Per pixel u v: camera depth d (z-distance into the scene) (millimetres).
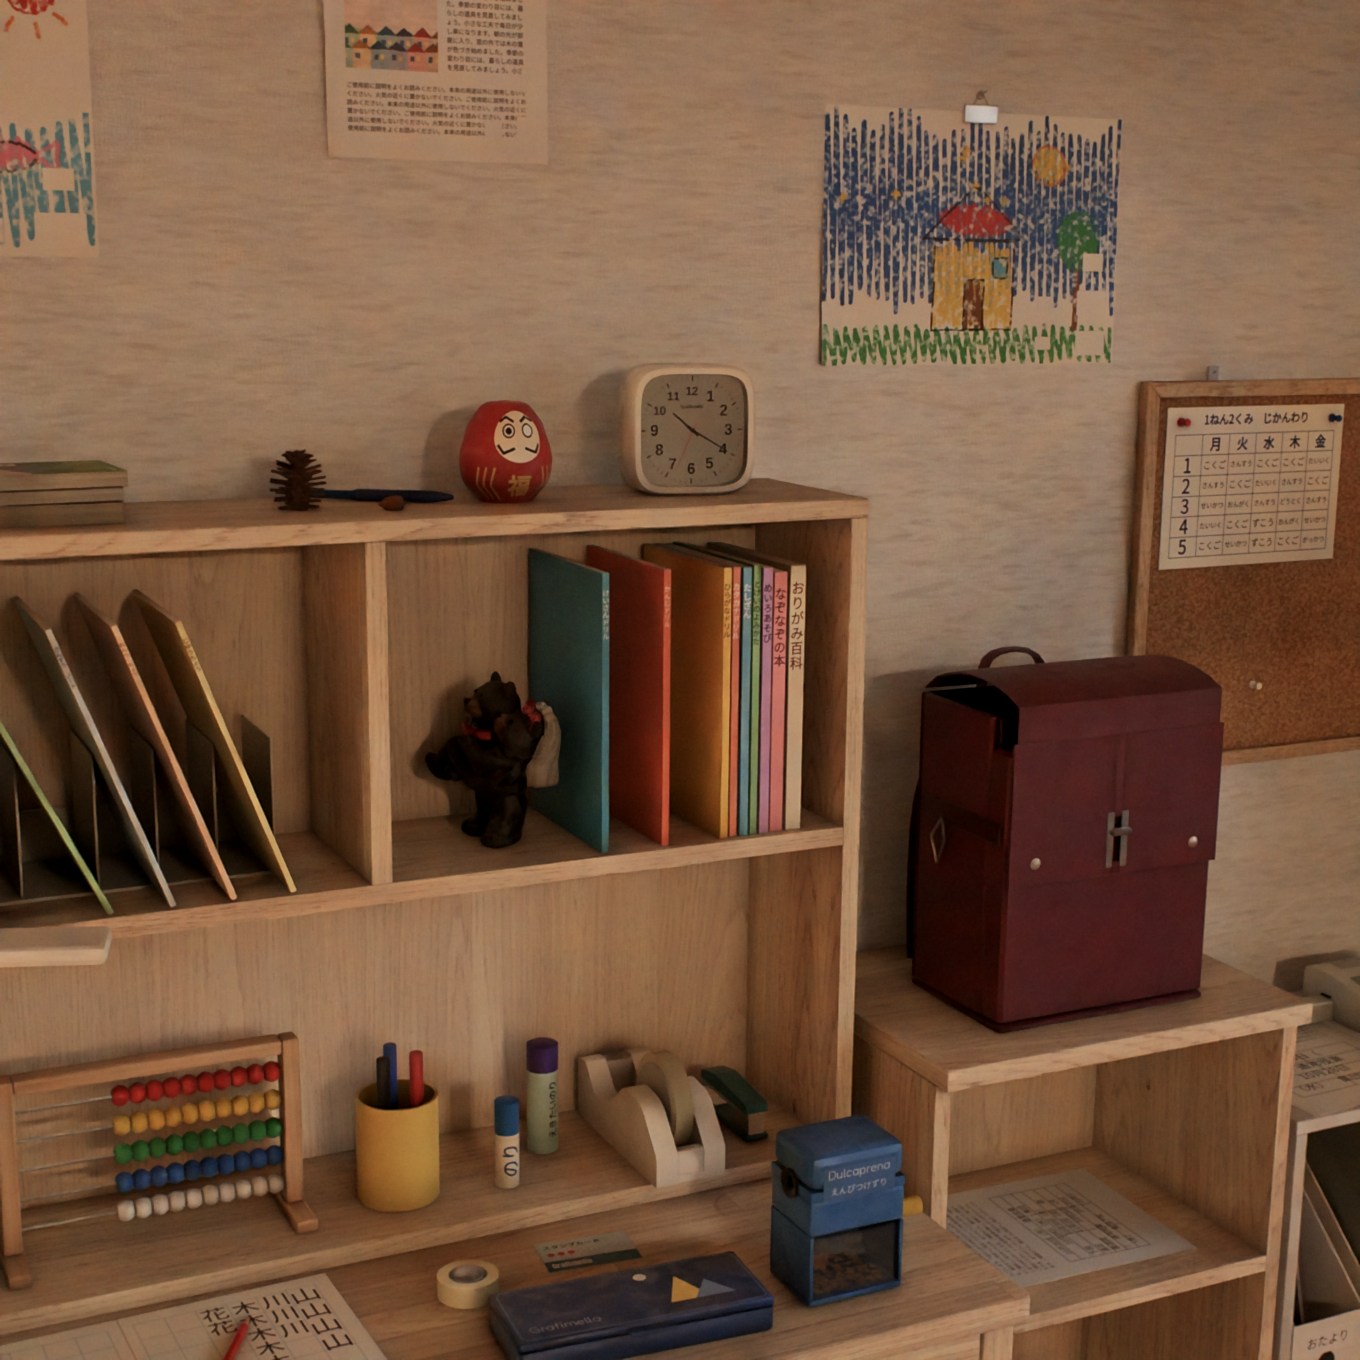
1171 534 2374
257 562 1900
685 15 2005
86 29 1765
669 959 2178
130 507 1809
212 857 1733
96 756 1725
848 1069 2064
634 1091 2022
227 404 1883
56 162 1773
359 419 1940
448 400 1975
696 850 1937
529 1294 1747
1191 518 2382
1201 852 2108
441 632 1993
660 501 1901
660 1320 1710
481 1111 2114
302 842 1931
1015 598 2313
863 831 2284
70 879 1797
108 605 1847
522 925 2093
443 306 1955
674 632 2013
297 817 1965
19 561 1806
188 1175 1864
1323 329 2433
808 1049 2109
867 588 2224
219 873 1739
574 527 1818
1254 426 2397
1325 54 2356
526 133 1951
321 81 1864
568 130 1976
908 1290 1825
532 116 1951
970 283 2202
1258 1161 2216
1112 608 2376
